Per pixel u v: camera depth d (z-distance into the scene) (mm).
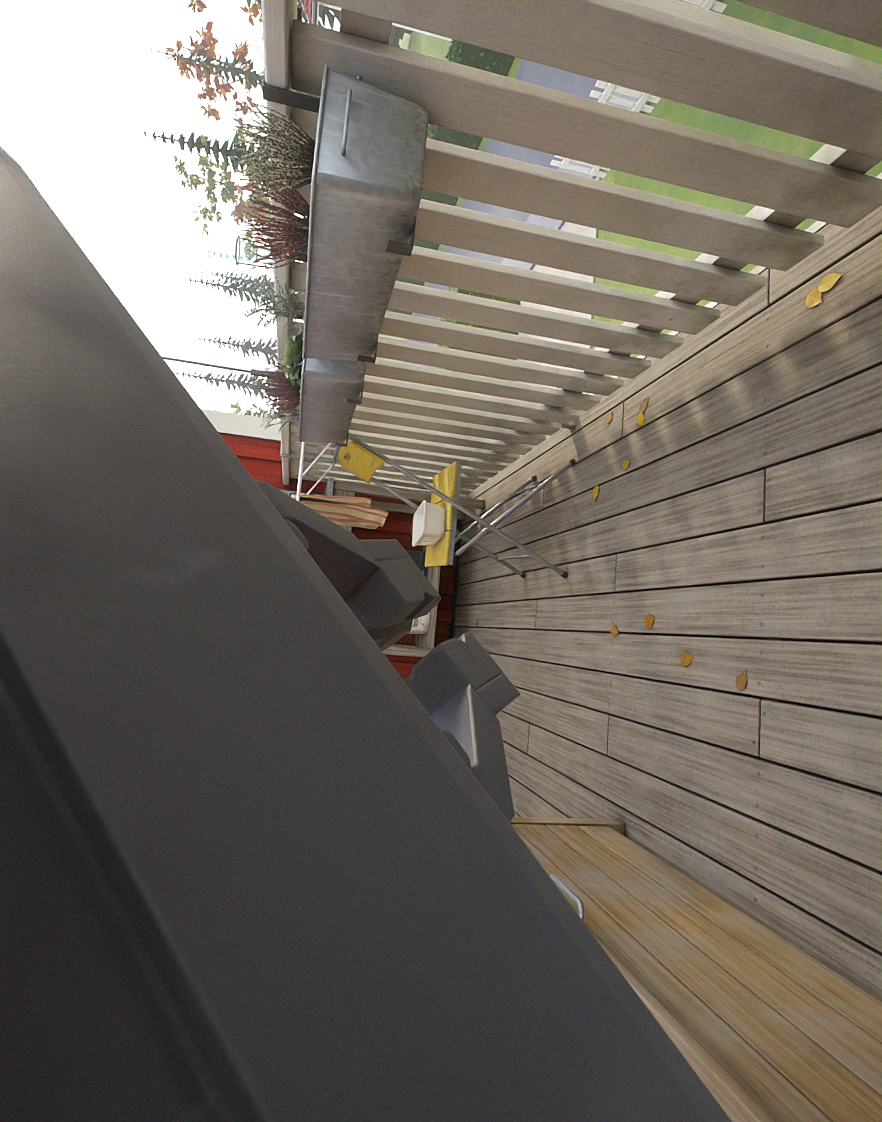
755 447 1361
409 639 3609
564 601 2229
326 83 825
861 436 1110
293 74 894
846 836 1050
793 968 989
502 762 85
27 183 88
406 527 3667
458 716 92
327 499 2400
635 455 1853
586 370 1777
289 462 3150
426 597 111
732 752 1335
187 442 68
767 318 1365
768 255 1205
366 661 62
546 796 2207
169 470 61
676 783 1506
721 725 1374
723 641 1396
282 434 2567
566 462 2338
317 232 923
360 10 792
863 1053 786
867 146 934
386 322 1596
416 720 61
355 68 876
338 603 67
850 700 1070
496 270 1332
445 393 2043
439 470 3009
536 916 53
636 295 1398
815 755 1127
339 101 829
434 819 53
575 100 909
